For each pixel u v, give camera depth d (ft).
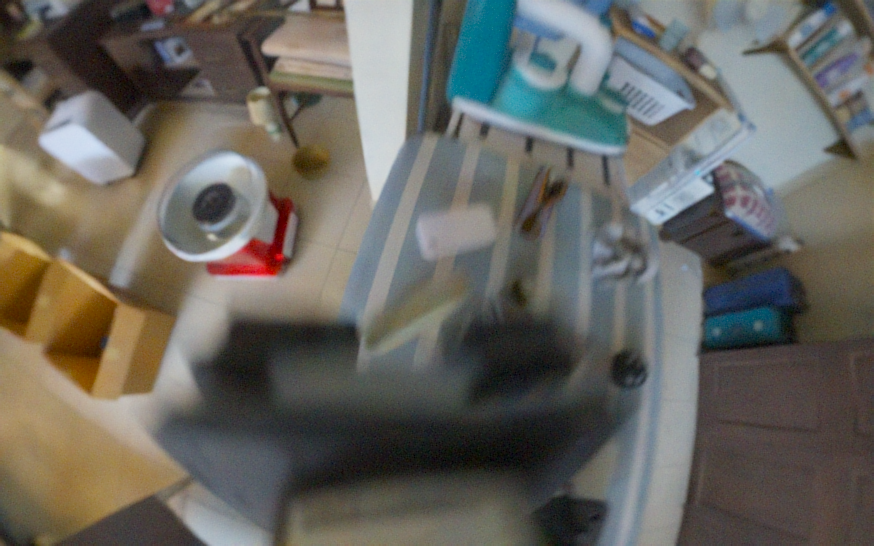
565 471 0.200
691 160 3.730
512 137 1.070
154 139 3.443
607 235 0.935
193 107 3.801
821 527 1.336
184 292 3.013
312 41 2.292
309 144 4.068
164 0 2.104
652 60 2.864
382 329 0.428
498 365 0.183
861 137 2.019
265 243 2.979
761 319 3.403
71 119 1.729
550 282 0.861
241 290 3.231
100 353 2.363
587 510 0.592
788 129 2.819
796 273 3.734
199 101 3.627
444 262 0.804
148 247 3.001
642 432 0.782
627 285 0.931
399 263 0.775
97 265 2.663
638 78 2.582
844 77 1.568
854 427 1.466
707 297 4.803
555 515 0.575
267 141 3.926
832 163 2.769
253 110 3.167
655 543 3.289
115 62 2.466
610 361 0.829
